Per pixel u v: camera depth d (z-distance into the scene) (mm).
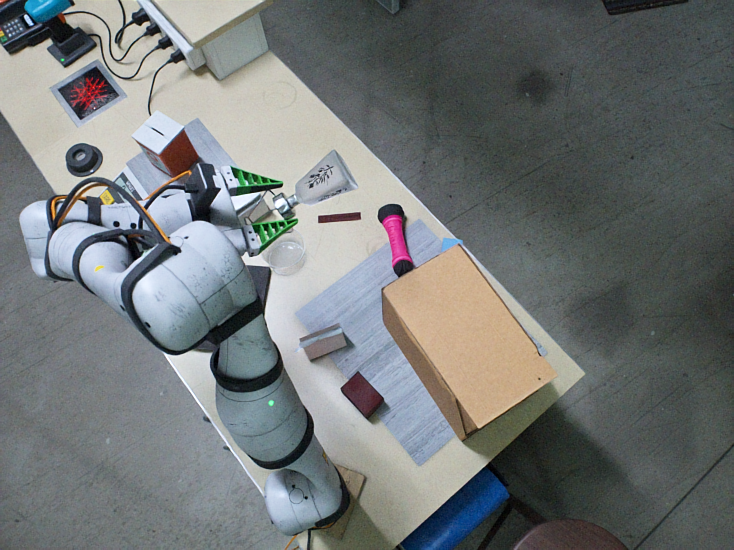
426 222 1280
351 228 1278
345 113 2512
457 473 1083
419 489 1074
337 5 2750
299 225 1284
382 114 2506
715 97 2508
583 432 1993
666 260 2224
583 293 2182
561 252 2246
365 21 2708
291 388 635
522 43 2639
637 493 1914
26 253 2296
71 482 1965
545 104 2509
